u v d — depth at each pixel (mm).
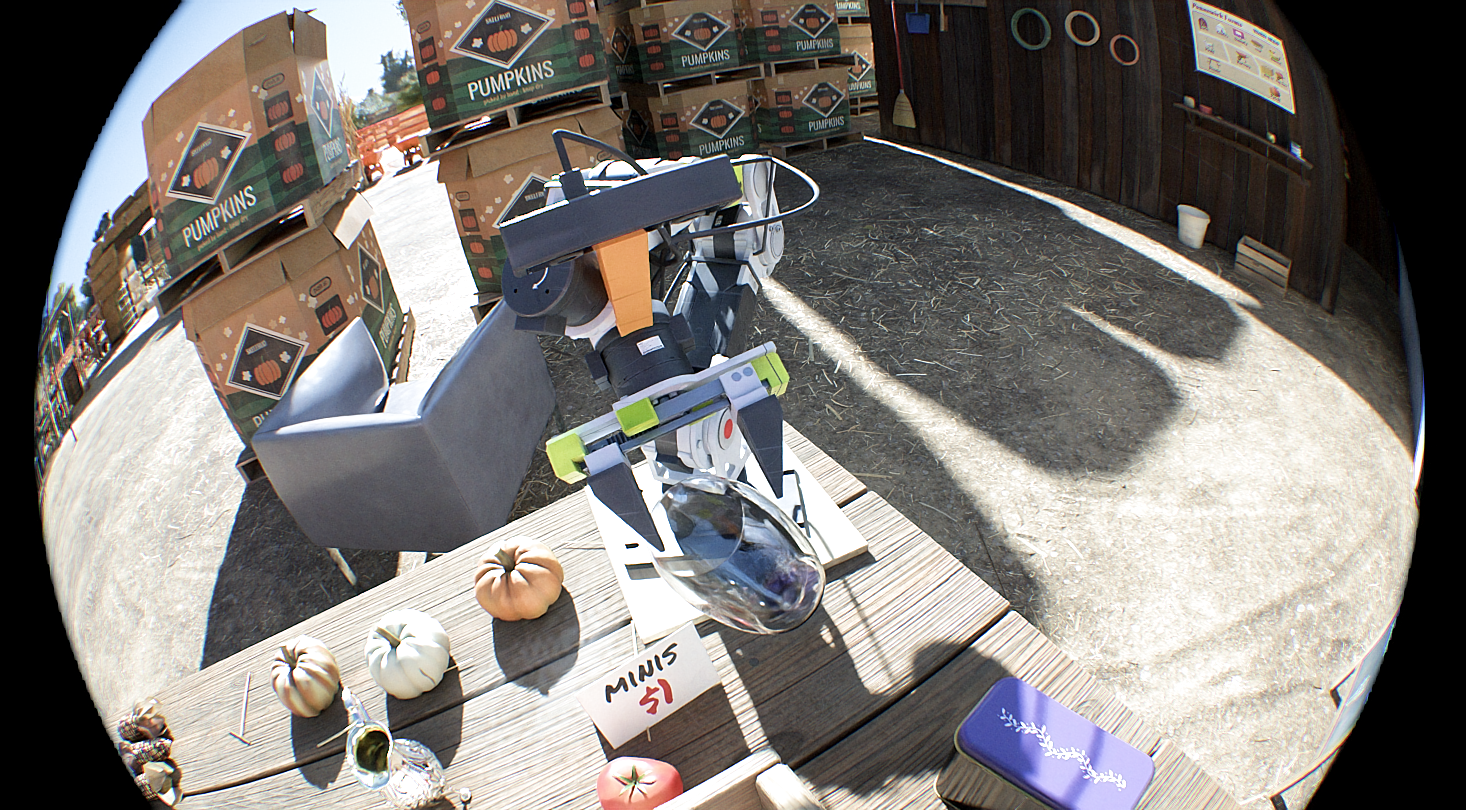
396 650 490
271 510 2217
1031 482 1818
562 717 482
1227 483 1613
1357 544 1150
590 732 468
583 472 404
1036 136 4231
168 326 6354
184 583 1858
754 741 448
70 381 5537
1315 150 1852
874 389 2326
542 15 2432
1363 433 1530
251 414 2261
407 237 5499
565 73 2660
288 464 1343
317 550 1982
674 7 4086
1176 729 1040
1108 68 3249
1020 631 485
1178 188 3266
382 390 1843
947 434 2063
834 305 2903
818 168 4979
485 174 2850
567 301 346
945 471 1923
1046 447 1932
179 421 3263
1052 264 3050
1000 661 466
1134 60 2933
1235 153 2663
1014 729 312
